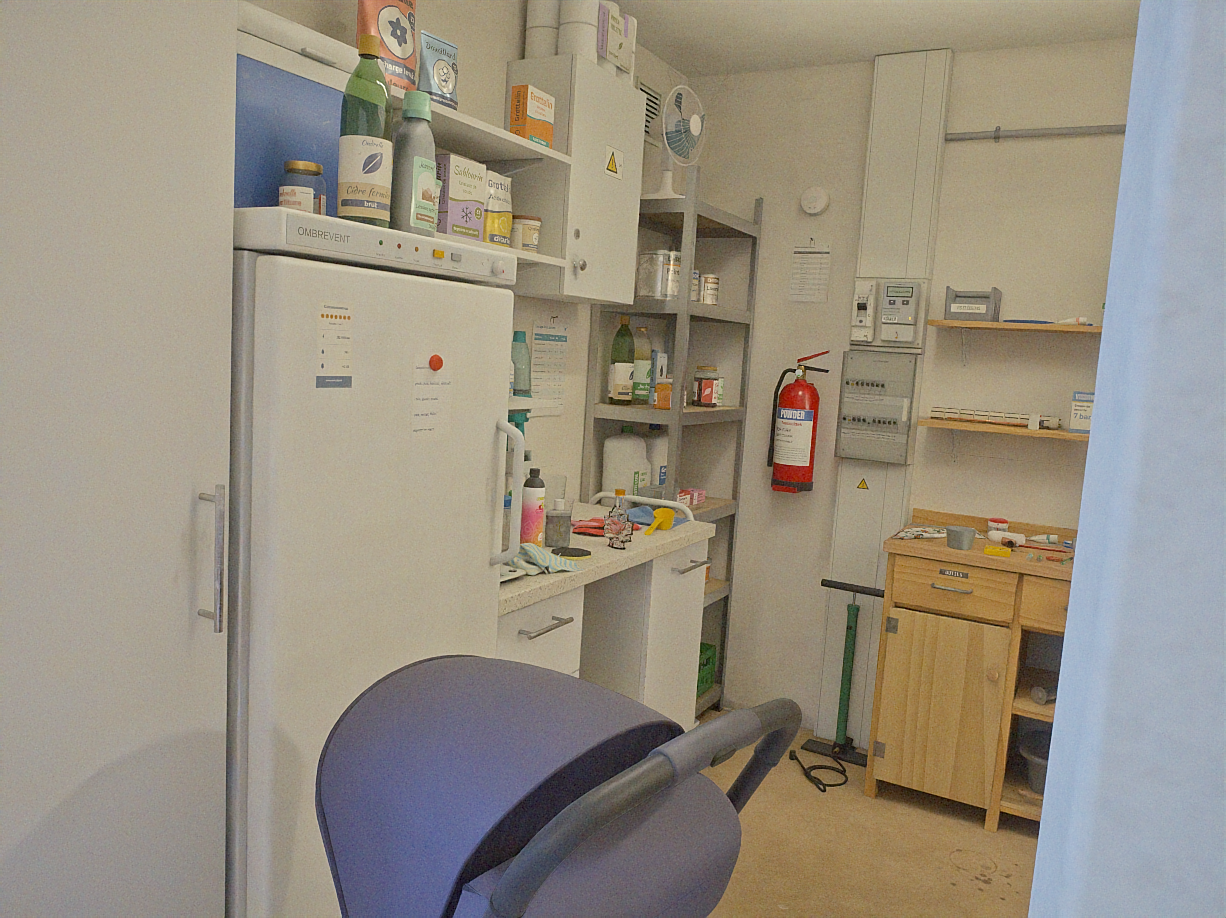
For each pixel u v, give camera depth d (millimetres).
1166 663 133
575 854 895
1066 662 155
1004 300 3040
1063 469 2989
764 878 2457
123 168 1077
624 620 2535
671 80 3419
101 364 1081
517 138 2218
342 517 1370
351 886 956
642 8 2842
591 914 832
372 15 1897
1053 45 2914
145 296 1120
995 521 3011
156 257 1127
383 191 1449
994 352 3067
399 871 909
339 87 1574
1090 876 140
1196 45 126
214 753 1286
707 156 3520
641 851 922
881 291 3160
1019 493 3060
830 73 3268
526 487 2196
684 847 950
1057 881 147
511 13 2544
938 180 3057
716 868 964
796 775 3083
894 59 3095
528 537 2204
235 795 1339
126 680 1155
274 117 1468
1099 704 138
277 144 1480
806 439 3258
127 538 1135
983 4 2636
